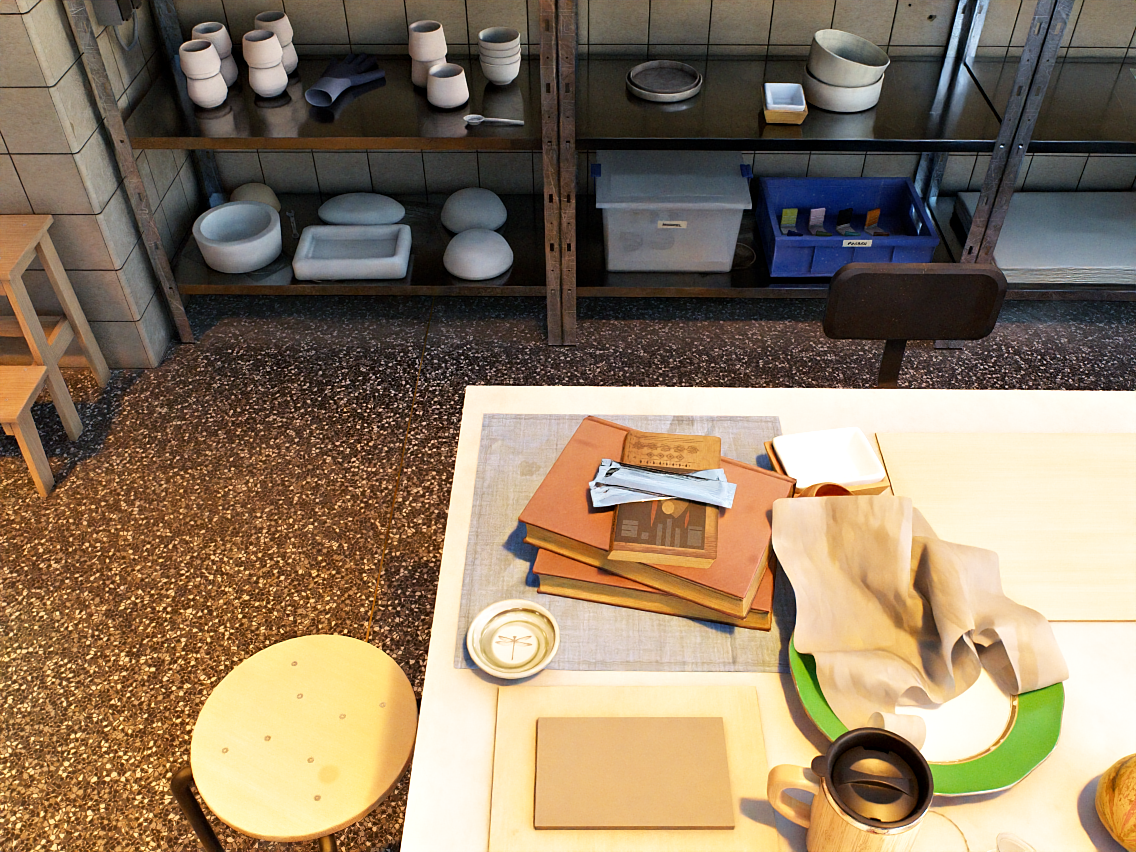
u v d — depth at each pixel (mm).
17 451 2400
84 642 2007
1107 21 2517
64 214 2300
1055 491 1224
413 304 2811
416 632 2021
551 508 1106
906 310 1730
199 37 2372
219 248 2533
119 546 2186
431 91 2353
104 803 1763
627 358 2635
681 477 1106
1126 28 2527
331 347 2676
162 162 2628
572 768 957
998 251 2564
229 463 2367
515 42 2390
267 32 2385
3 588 2105
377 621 2041
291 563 2150
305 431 2444
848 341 2681
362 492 2298
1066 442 1285
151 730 1866
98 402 2525
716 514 1078
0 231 2217
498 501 1222
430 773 969
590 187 2867
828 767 840
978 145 2260
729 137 2266
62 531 2218
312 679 1414
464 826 931
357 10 2537
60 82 2115
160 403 2520
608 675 1047
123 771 1807
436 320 2758
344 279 2571
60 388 2346
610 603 1107
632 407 1344
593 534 1079
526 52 2604
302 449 2399
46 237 2278
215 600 2081
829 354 2642
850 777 841
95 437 2433
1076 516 1195
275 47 2359
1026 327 2720
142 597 2087
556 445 1291
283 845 1708
